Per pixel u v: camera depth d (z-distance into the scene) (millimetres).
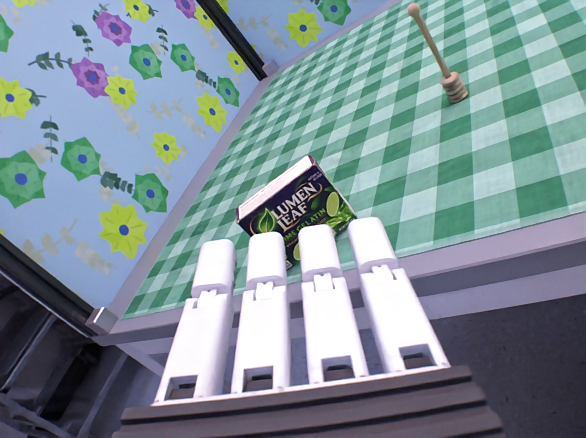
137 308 563
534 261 262
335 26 984
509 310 1021
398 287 131
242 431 76
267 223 380
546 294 294
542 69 381
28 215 578
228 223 575
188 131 869
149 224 737
